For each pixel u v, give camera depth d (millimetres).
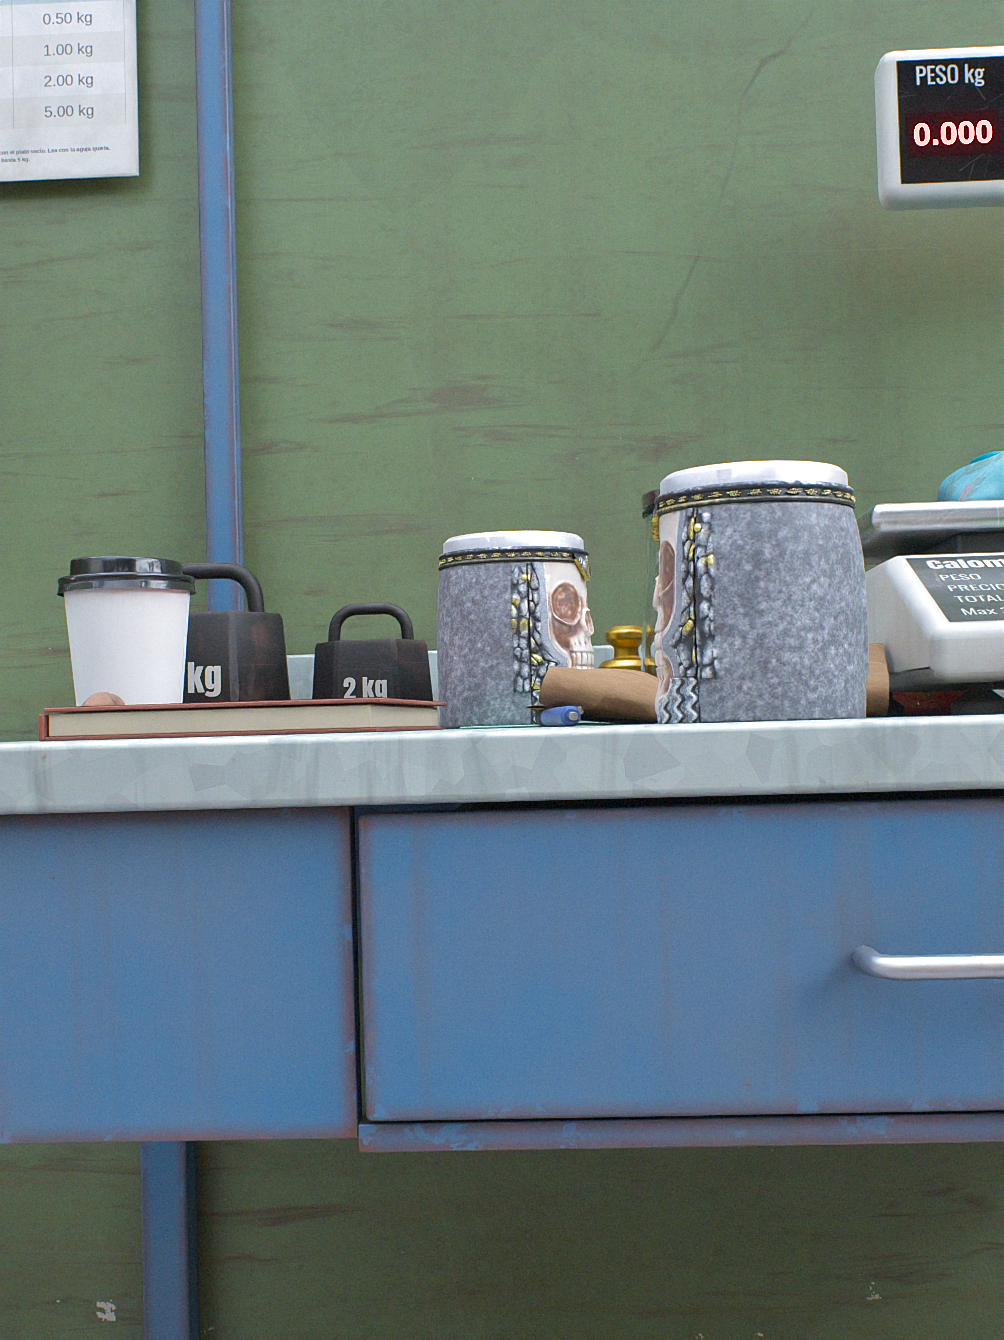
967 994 681
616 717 849
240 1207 1273
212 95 1262
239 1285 1271
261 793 687
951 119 1123
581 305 1283
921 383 1269
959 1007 681
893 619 884
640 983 687
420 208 1291
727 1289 1254
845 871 684
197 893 703
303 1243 1270
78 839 706
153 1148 1237
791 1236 1253
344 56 1298
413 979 691
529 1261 1261
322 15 1300
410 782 684
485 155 1290
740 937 686
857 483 1269
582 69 1289
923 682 838
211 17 1264
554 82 1289
